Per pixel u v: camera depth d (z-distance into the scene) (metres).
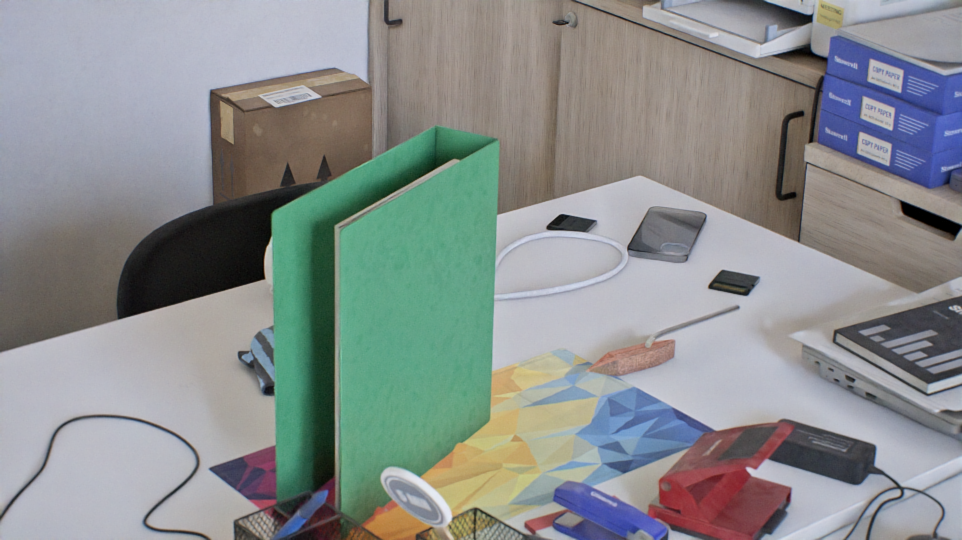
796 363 2.184
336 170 3.582
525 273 2.398
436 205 1.823
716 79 2.945
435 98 3.615
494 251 1.952
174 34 3.452
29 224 3.404
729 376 2.149
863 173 2.621
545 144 3.369
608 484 1.920
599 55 3.160
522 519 1.854
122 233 3.527
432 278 1.848
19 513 1.840
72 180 3.426
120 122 3.446
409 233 1.789
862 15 2.732
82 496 1.872
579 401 2.082
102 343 2.184
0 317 3.432
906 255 2.596
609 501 1.790
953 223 2.900
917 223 2.580
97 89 3.395
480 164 1.883
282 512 1.704
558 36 3.272
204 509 1.855
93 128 3.416
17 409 2.033
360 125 3.578
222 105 3.488
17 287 3.432
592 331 2.248
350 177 1.815
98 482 1.897
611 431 2.021
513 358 2.176
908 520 1.906
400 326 1.813
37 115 3.341
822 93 2.771
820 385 2.134
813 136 2.778
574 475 1.933
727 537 1.812
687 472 1.815
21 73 3.295
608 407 2.071
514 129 3.434
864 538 1.872
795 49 2.851
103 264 3.525
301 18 3.606
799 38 2.797
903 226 2.589
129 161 3.485
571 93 3.242
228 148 3.506
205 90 3.532
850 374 2.088
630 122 3.134
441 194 1.826
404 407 1.857
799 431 1.972
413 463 1.900
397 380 1.832
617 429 2.025
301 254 1.769
